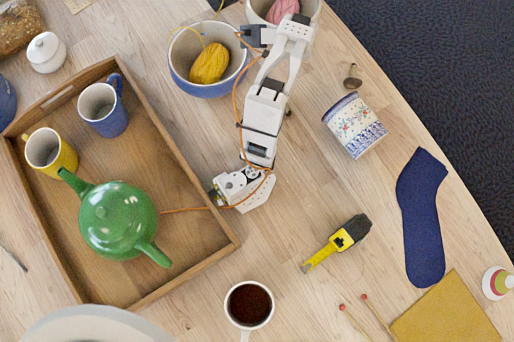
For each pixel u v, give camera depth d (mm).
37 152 778
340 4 1806
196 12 926
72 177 715
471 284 767
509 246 1521
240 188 743
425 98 1686
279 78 880
